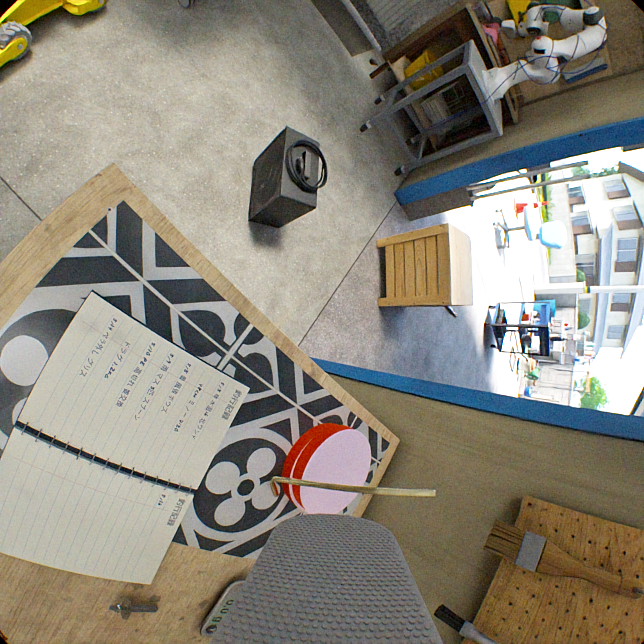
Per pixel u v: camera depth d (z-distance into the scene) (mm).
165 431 251
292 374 367
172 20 719
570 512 264
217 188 962
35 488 161
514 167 1128
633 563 168
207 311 288
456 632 255
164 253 253
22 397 166
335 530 173
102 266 214
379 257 1628
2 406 152
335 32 1322
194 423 272
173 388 258
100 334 210
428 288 1357
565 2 728
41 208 573
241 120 996
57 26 452
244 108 998
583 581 196
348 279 1455
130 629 200
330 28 1297
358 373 790
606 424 308
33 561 145
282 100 1120
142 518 228
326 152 1321
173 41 746
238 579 308
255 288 1100
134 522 221
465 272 1366
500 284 3622
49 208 589
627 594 140
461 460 449
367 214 1547
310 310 1293
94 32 545
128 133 717
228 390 299
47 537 160
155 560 231
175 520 252
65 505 178
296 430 374
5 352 156
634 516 210
